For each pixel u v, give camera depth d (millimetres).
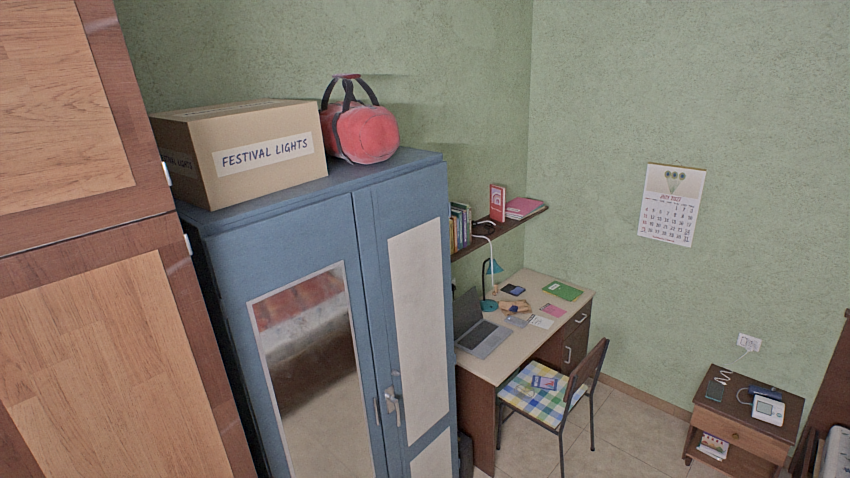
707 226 2452
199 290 1040
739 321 2502
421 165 1642
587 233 2969
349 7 1802
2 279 780
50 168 790
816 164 2050
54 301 841
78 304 871
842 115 1936
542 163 3027
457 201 2633
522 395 2603
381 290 1616
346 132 1497
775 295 2338
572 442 2823
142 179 900
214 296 1206
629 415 2999
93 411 936
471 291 2712
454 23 2258
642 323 2913
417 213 1657
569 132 2820
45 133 774
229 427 1189
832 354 2252
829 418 2305
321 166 1459
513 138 2906
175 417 1071
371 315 1610
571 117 2778
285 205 1272
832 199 2052
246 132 1236
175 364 1040
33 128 761
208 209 1216
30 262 803
